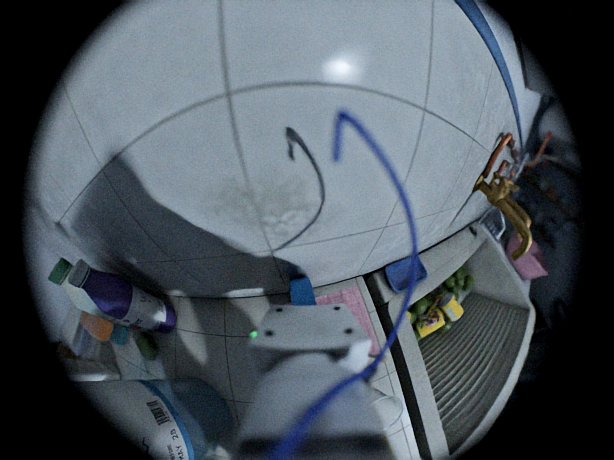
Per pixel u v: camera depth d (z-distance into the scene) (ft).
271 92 0.197
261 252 0.534
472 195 0.652
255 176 0.320
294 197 0.387
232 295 0.849
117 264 0.403
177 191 0.284
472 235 1.096
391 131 0.286
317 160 0.323
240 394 0.373
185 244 0.423
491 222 1.233
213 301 0.850
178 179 0.264
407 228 0.659
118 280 0.305
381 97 0.221
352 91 0.212
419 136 0.297
